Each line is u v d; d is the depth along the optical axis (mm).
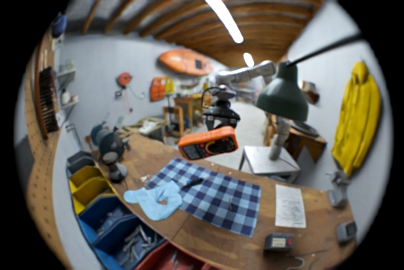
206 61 3477
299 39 1189
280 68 189
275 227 293
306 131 808
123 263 89
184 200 435
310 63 1010
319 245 134
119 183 466
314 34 617
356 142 258
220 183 525
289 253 175
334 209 236
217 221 351
